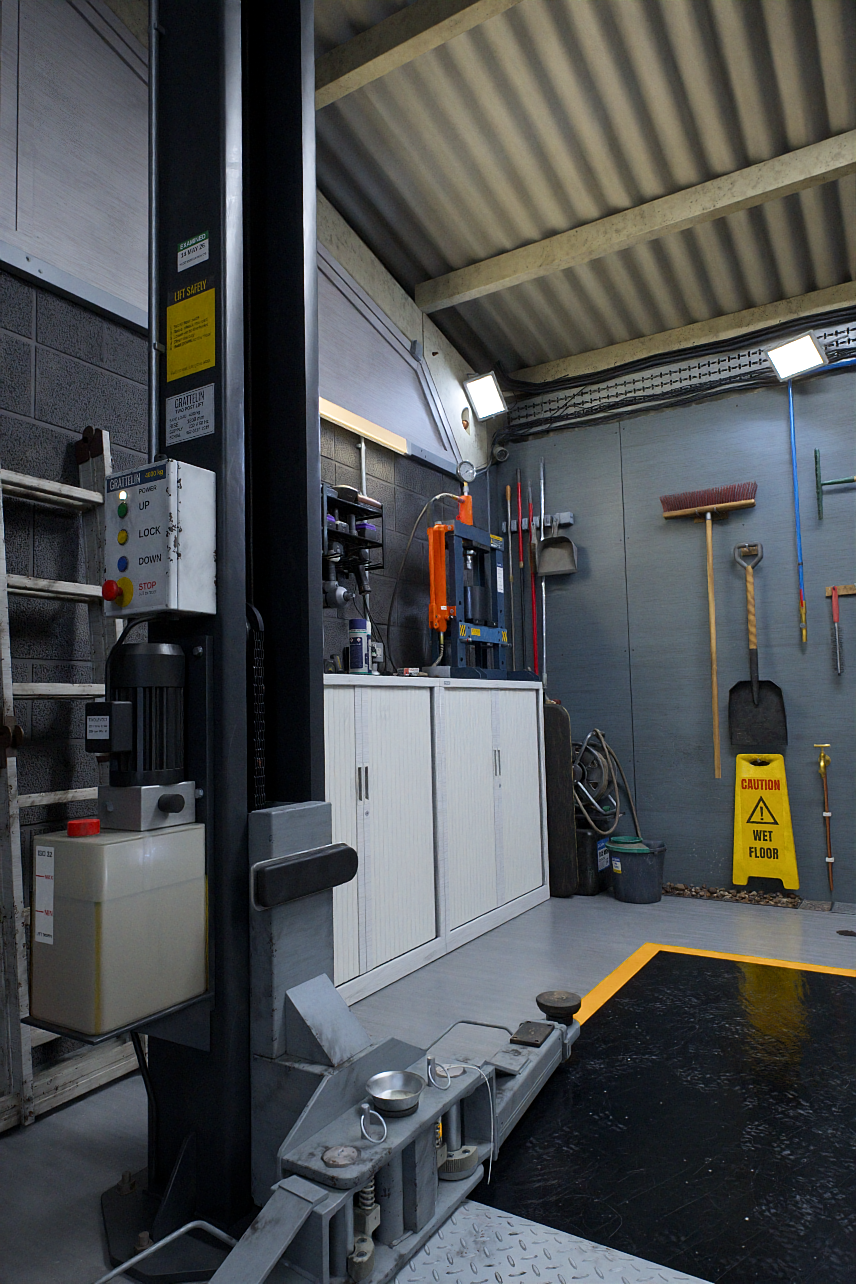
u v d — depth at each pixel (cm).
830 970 280.7
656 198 352.4
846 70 289.8
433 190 359.0
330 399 346.1
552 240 373.7
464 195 364.3
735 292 400.7
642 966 289.9
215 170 160.7
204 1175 149.1
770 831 383.6
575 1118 184.5
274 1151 148.0
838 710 377.6
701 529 414.9
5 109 227.2
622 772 424.4
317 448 180.1
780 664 391.9
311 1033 148.8
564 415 456.6
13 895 189.6
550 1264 133.7
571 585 451.2
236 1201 147.1
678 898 389.3
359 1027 156.7
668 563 423.0
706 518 405.5
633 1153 169.5
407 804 294.9
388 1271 129.5
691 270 389.0
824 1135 174.7
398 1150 133.4
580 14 282.6
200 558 151.4
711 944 314.2
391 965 277.9
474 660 445.9
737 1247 139.6
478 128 327.1
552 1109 188.8
